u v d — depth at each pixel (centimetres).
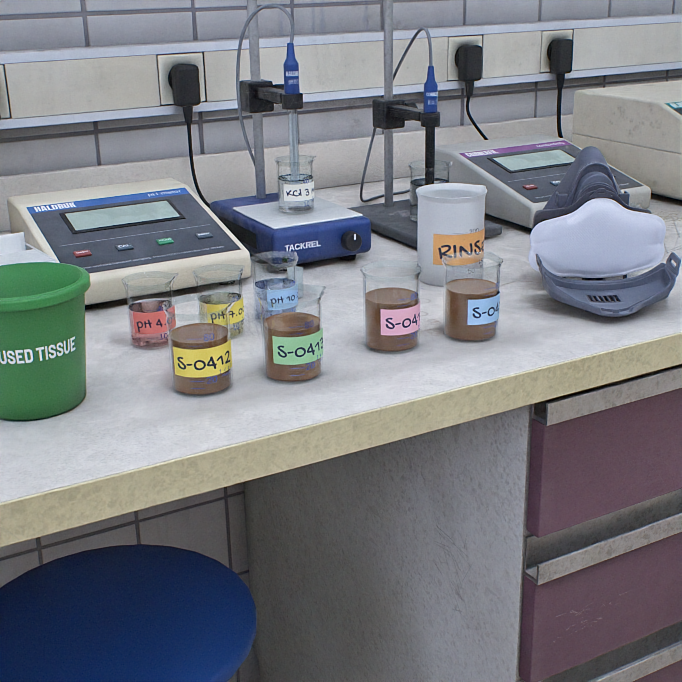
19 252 91.6
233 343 91.3
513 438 95.4
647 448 99.2
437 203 102.9
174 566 111.6
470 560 106.4
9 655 97.7
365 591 130.7
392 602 124.4
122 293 101.1
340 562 135.9
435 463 109.0
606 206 99.6
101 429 74.8
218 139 144.5
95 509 68.2
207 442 72.4
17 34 127.4
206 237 108.3
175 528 160.6
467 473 103.7
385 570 124.4
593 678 108.6
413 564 117.7
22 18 127.2
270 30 143.4
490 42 156.5
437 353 87.9
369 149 134.1
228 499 163.8
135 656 97.2
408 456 114.0
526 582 98.4
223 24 139.8
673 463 101.8
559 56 160.9
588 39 165.5
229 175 145.3
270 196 125.7
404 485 116.1
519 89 167.5
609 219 99.8
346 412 76.8
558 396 86.5
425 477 111.5
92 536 153.8
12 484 67.1
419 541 115.4
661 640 112.6
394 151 157.5
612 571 102.3
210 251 105.9
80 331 77.0
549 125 170.8
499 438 97.5
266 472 74.1
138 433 74.0
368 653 133.4
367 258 116.7
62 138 133.9
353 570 132.7
